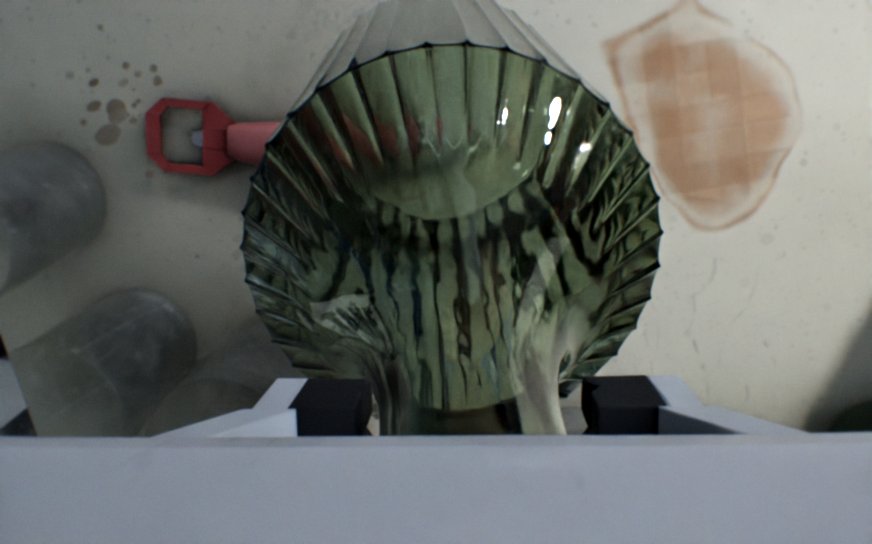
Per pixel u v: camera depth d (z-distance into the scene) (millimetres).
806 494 62
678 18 428
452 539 56
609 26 433
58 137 482
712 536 56
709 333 477
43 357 527
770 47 428
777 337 474
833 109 434
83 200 492
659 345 483
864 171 442
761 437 74
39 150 485
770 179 448
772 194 450
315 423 111
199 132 464
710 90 437
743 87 435
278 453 72
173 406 528
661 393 114
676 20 429
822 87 431
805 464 67
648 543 55
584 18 433
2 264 510
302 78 457
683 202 456
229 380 518
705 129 444
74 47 465
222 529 59
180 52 460
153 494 64
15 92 476
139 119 474
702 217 458
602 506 61
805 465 67
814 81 431
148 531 58
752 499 61
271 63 456
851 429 486
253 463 70
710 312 474
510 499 62
